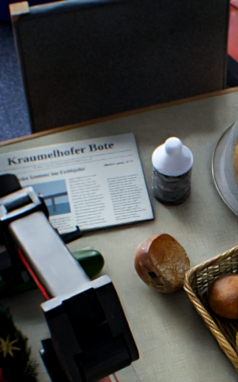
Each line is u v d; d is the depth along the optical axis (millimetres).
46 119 1709
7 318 1331
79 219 1494
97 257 1416
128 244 1487
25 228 1075
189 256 1487
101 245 1481
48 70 1608
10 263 1286
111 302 977
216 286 1406
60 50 1578
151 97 1754
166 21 1602
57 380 1274
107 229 1498
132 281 1453
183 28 1631
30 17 1505
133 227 1505
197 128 1626
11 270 1290
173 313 1430
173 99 1775
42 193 1514
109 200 1519
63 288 981
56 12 1515
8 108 2548
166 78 1723
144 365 1380
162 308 1433
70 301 966
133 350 1006
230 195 1548
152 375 1373
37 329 1391
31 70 1599
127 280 1453
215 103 1661
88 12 1534
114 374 1365
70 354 971
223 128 1632
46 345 1217
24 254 1043
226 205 1545
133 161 1565
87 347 987
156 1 1562
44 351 1243
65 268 1007
